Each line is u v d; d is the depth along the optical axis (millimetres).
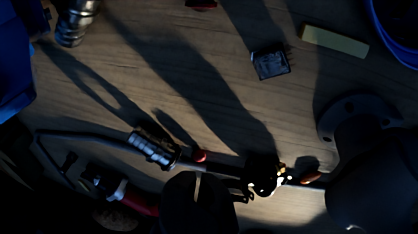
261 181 303
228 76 240
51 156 568
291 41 193
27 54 134
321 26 173
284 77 224
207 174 232
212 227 140
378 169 143
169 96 281
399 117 190
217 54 224
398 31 145
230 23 196
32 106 389
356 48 169
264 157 329
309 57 200
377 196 138
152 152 311
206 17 196
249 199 445
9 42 118
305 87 226
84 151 465
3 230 1544
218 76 243
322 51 191
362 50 168
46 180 789
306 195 392
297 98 239
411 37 124
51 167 651
